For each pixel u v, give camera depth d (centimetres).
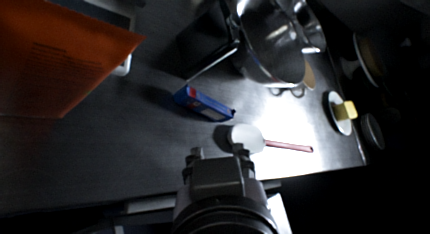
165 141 39.8
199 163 18.0
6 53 15.2
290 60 65.8
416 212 326.9
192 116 45.5
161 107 41.3
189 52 46.0
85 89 20.6
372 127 115.4
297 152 67.6
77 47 16.1
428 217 315.3
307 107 81.0
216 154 46.7
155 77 42.4
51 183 27.8
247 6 62.4
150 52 43.3
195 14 55.3
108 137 33.8
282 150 62.8
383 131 142.4
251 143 53.1
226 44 39.3
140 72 40.6
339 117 91.7
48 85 19.0
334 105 93.4
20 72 16.9
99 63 17.7
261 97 63.6
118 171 33.3
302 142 71.4
